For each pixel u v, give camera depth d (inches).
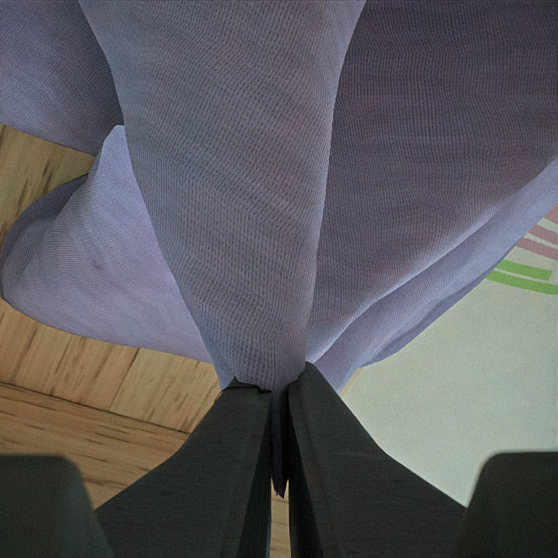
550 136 6.59
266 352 5.21
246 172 5.26
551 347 11.41
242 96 5.28
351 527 3.50
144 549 3.34
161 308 9.58
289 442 5.17
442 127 6.49
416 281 7.49
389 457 4.17
